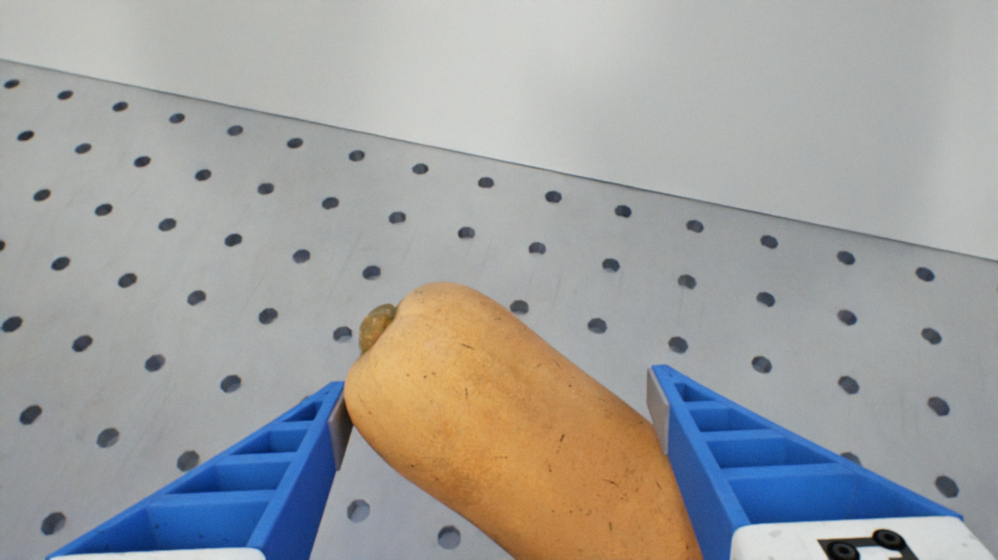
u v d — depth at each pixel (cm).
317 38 46.9
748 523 11.4
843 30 36.5
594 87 43.9
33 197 49.4
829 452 13.3
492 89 46.3
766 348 42.4
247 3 46.1
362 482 37.5
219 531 13.2
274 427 15.6
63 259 46.5
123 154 51.8
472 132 50.1
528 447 15.3
